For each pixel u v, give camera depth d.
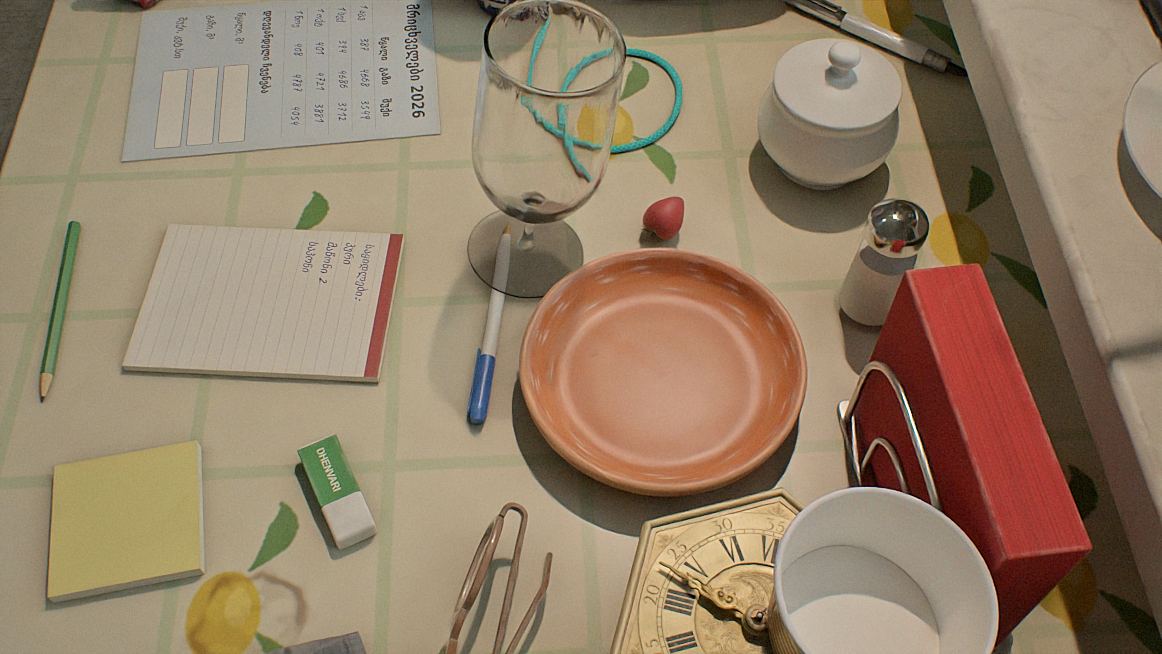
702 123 0.758
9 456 0.617
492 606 0.570
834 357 0.653
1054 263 0.561
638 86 0.777
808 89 0.672
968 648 0.458
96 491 0.597
